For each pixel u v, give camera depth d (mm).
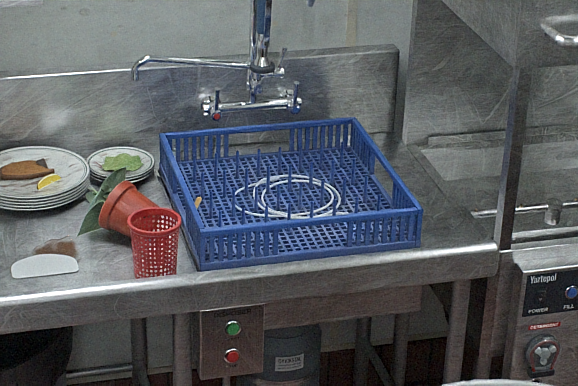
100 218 2930
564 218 3367
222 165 3281
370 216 2902
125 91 3272
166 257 2773
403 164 3351
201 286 2738
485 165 3546
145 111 3310
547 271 2977
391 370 3771
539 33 2728
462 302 2986
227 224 3020
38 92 3214
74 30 3233
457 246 2881
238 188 3166
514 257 2992
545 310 3027
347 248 2924
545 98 3500
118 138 3324
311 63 3370
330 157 3332
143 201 2929
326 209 3093
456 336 3027
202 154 3279
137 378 3607
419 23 3303
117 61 3298
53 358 2916
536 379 3110
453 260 2876
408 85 3390
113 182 2993
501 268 2997
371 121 3492
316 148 3356
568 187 3521
